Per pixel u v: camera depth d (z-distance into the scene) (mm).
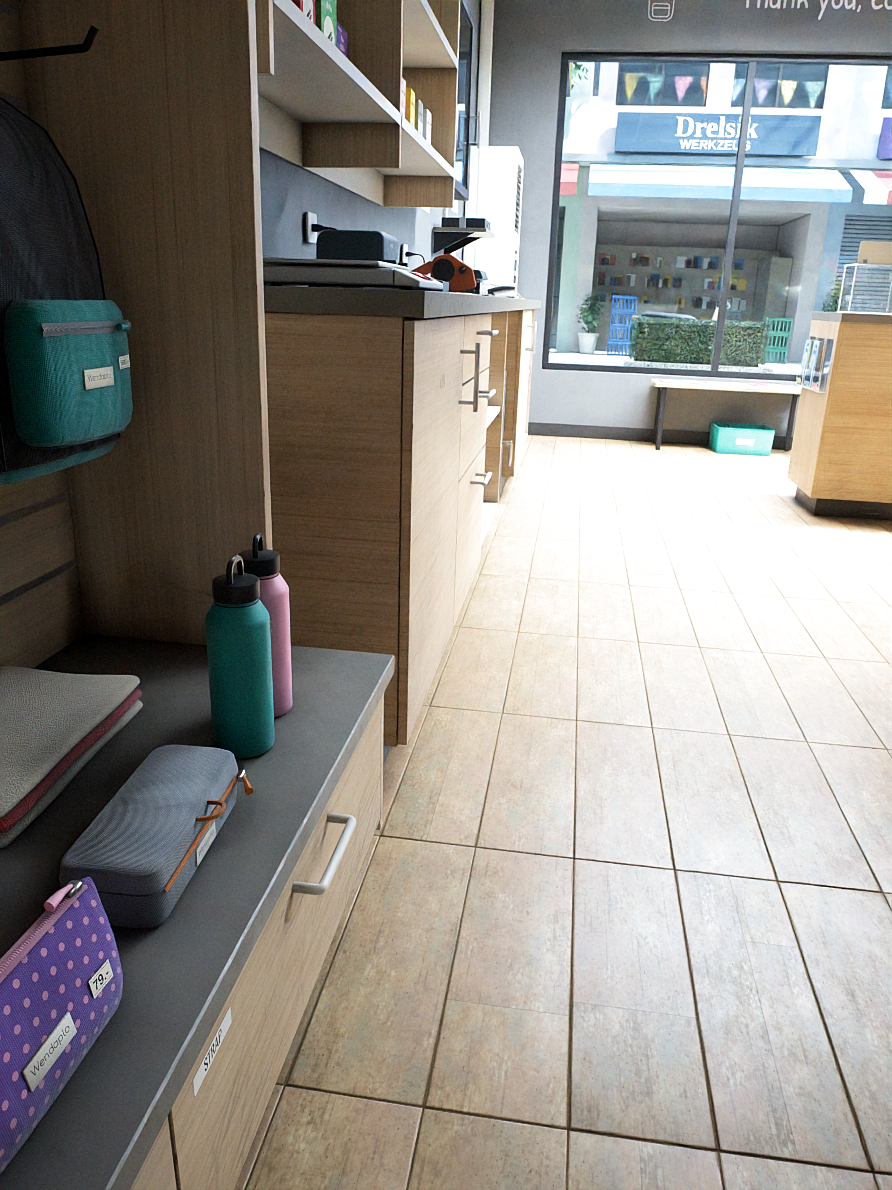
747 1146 942
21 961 529
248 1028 767
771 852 1467
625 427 5871
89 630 1281
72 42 1018
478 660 2214
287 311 1342
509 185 4963
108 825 728
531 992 1151
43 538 1162
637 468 4900
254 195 1047
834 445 3774
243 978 743
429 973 1178
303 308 1337
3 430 854
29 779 821
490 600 2659
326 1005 1118
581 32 5151
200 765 827
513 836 1490
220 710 937
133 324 1120
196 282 1090
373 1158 917
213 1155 700
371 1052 1050
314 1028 1082
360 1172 901
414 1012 1112
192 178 1050
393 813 1545
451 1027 1091
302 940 926
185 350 1121
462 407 1971
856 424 3732
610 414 5863
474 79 5079
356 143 2115
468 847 1456
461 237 4099
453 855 1433
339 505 1438
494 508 3325
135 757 951
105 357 947
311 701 1098
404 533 1439
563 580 2879
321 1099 984
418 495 1483
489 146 4914
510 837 1487
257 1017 790
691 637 2417
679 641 2385
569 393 5858
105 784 897
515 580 2858
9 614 1101
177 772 813
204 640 1257
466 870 1397
